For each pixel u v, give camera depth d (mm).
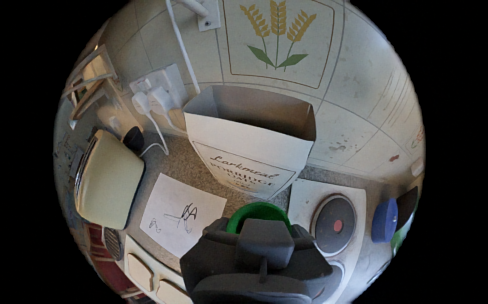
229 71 137
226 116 162
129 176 215
